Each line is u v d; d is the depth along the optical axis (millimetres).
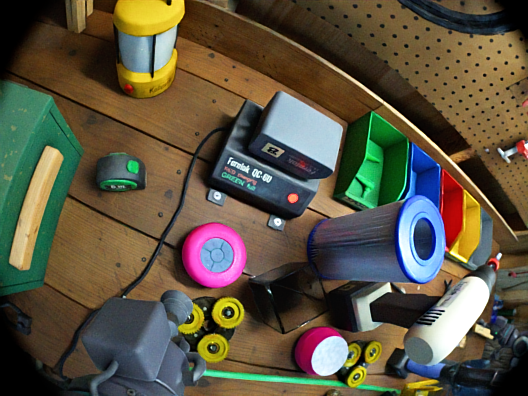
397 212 280
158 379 88
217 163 356
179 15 263
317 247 432
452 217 573
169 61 350
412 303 303
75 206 311
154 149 378
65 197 304
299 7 414
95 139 341
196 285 362
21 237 178
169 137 391
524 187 463
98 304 296
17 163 161
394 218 282
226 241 341
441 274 582
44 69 311
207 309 347
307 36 477
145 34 250
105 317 91
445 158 521
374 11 294
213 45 446
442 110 410
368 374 442
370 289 390
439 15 215
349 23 330
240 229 406
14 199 168
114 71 370
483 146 433
